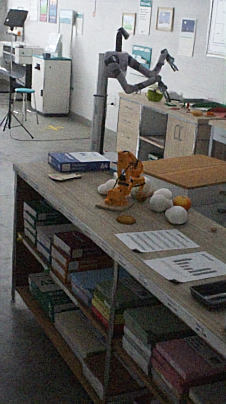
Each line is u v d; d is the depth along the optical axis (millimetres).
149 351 2295
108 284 2691
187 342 2266
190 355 2182
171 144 6064
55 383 3014
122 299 2562
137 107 6645
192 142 5724
